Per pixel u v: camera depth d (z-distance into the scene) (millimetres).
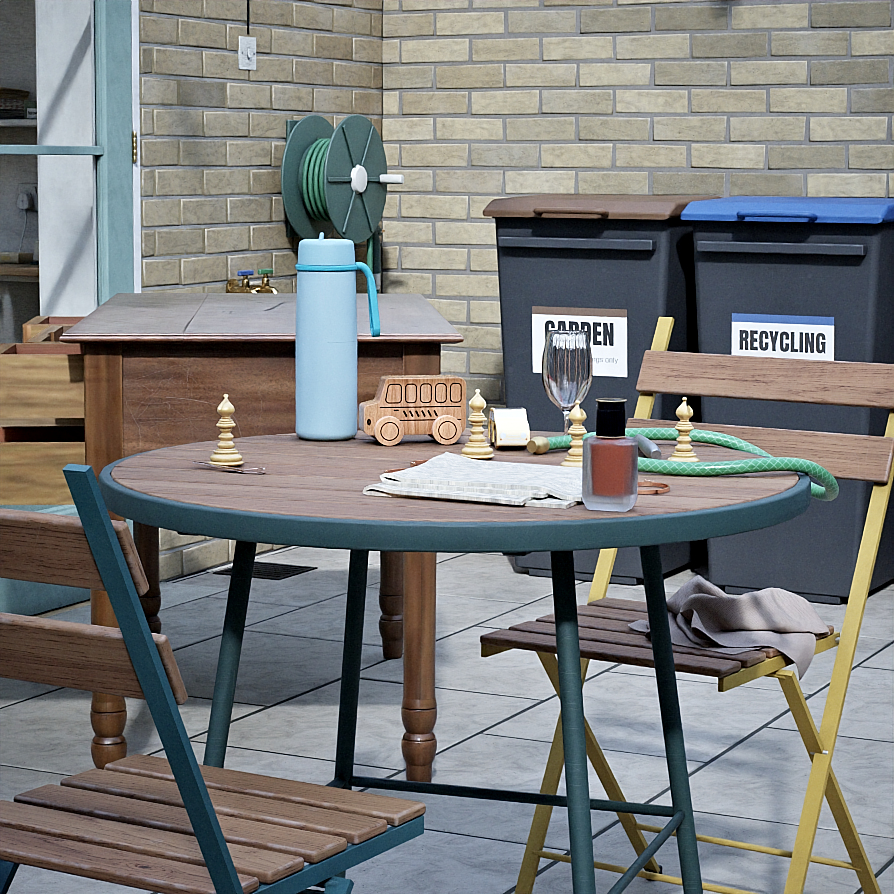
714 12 6275
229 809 2179
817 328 5541
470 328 6710
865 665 4950
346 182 6214
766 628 2987
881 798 3910
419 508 2247
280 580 5914
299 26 6313
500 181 6618
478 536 2168
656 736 4326
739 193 6298
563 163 6522
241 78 6065
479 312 6689
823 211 5473
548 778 3210
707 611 2988
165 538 5873
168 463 2571
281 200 6285
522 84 6553
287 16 6255
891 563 5832
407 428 2754
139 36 5641
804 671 2970
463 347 6728
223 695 2448
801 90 6188
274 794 2234
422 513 2215
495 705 4571
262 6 6138
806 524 5632
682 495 2347
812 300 5537
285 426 3854
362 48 6634
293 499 2304
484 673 4853
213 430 3847
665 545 5905
